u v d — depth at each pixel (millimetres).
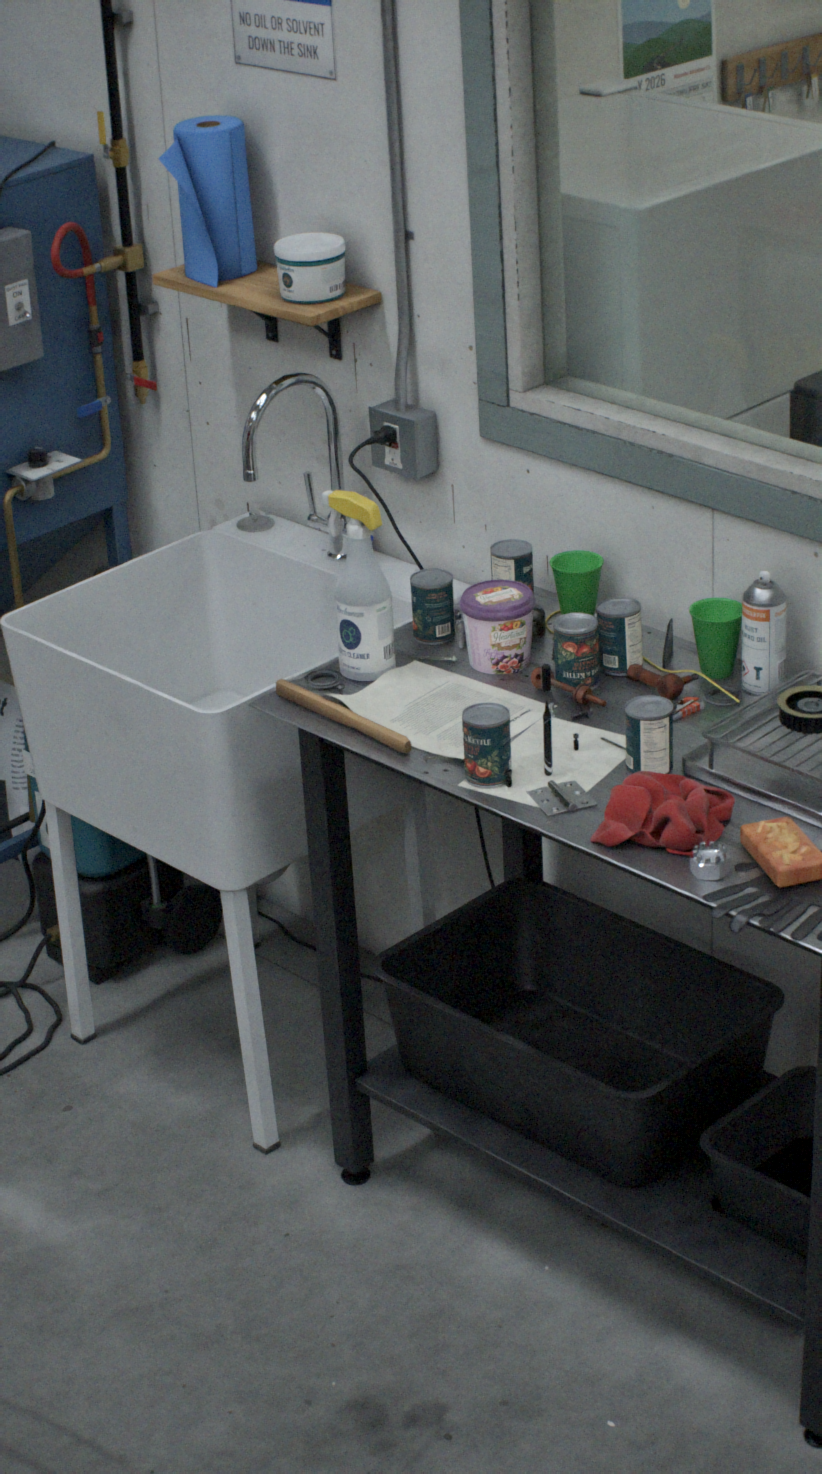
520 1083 3960
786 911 3283
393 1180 4304
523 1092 3966
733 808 3527
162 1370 3909
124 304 4718
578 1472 3662
